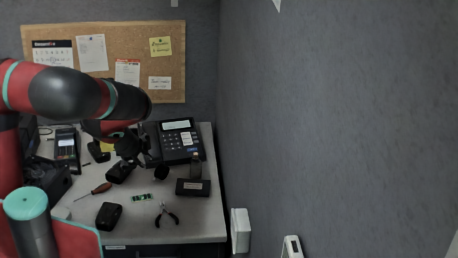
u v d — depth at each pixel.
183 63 1.935
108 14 1.800
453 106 0.333
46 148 1.880
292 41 0.783
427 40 0.365
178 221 1.602
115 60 1.893
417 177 0.390
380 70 0.457
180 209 1.662
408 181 0.406
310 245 0.707
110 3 1.777
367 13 0.480
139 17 1.822
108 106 1.085
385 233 0.453
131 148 1.526
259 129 1.091
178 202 1.688
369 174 0.491
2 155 1.031
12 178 1.058
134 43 1.863
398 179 0.425
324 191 0.640
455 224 0.332
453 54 0.330
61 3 1.751
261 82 1.054
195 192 1.710
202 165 1.852
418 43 0.380
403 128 0.414
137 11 1.808
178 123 1.935
